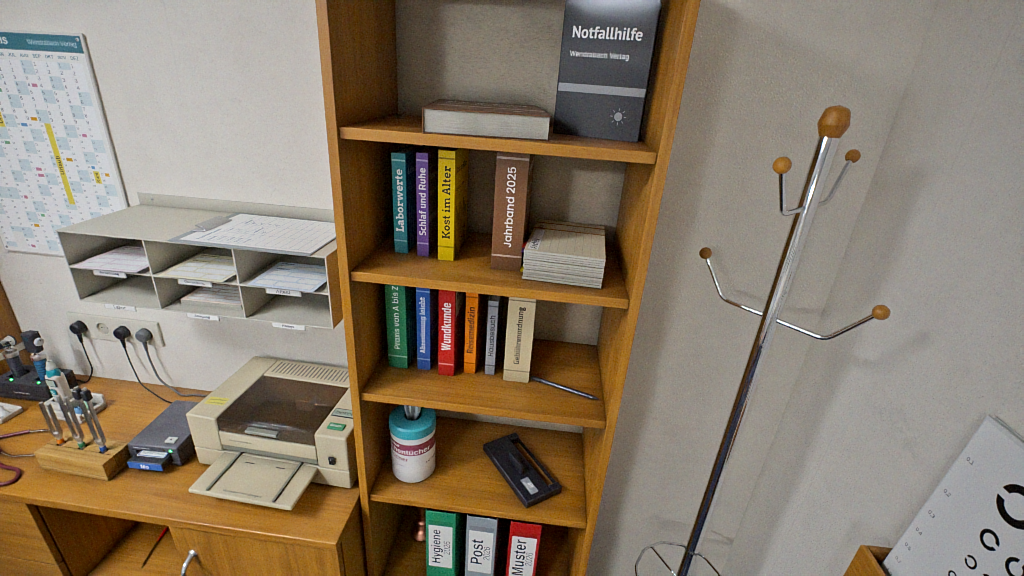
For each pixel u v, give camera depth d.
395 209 0.955
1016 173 0.701
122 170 1.194
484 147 0.769
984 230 0.746
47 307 1.400
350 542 1.114
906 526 0.839
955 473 0.727
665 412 1.331
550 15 0.951
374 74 0.903
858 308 1.031
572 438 1.352
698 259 1.140
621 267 0.981
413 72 1.021
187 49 1.058
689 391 1.295
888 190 0.973
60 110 1.137
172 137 1.146
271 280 1.029
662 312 1.207
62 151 1.180
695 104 1.002
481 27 0.972
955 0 0.843
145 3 1.027
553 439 1.343
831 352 1.110
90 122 1.142
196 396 1.436
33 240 1.298
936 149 0.858
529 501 1.114
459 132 0.773
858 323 0.798
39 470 1.142
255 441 1.131
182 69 1.077
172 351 1.419
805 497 1.152
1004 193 0.718
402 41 0.998
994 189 0.735
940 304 0.817
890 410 0.907
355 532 1.142
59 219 1.262
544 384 1.074
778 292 0.880
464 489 1.160
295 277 1.052
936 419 0.800
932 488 0.793
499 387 1.053
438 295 1.103
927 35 0.904
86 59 1.081
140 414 1.347
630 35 0.795
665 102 0.725
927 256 0.856
